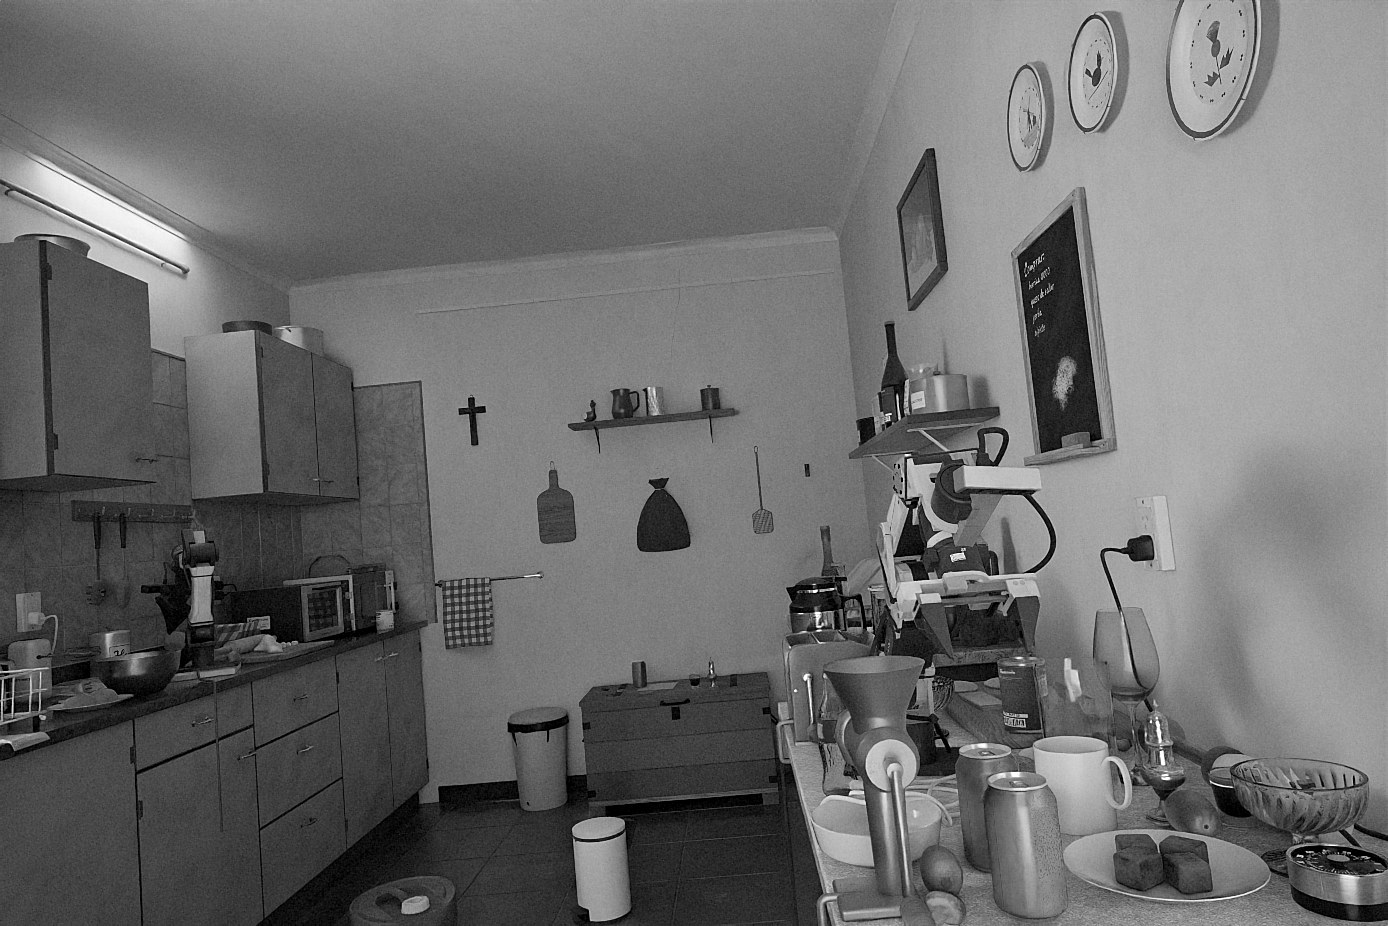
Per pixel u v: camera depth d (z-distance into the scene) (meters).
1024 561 2.045
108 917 2.122
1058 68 1.603
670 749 3.839
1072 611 1.779
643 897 2.943
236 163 3.141
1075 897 0.861
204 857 2.508
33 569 2.714
